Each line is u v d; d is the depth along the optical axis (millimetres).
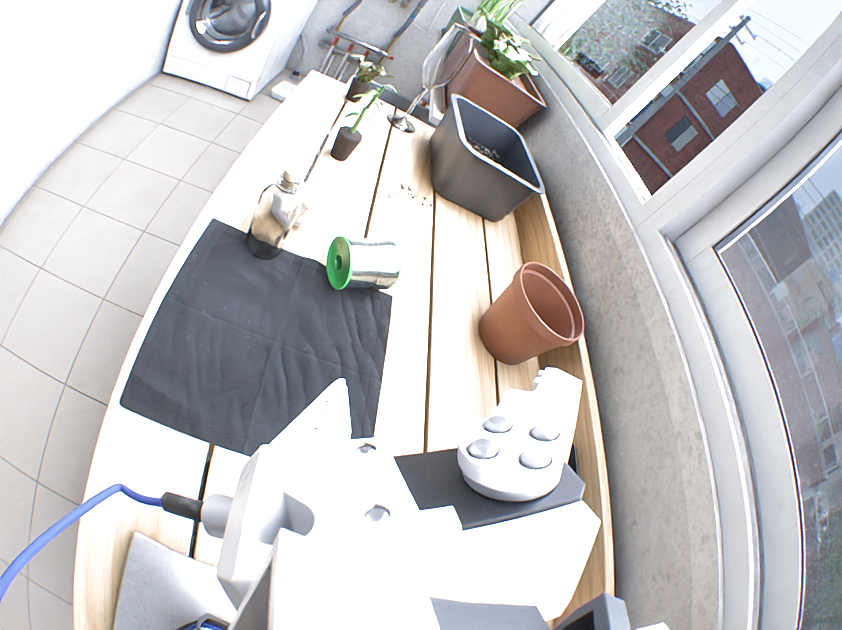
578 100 731
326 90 599
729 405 306
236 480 253
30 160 765
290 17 1432
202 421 260
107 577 154
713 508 256
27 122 637
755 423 284
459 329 462
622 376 421
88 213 981
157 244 1107
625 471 367
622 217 498
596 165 580
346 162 515
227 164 1445
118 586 156
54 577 445
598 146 610
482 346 468
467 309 488
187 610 168
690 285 398
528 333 415
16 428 571
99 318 883
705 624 193
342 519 57
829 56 164
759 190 336
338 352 359
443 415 387
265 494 62
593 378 461
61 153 974
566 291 469
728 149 357
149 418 236
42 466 586
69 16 511
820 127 233
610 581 292
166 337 274
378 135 598
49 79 633
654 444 348
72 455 665
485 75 700
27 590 349
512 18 1412
